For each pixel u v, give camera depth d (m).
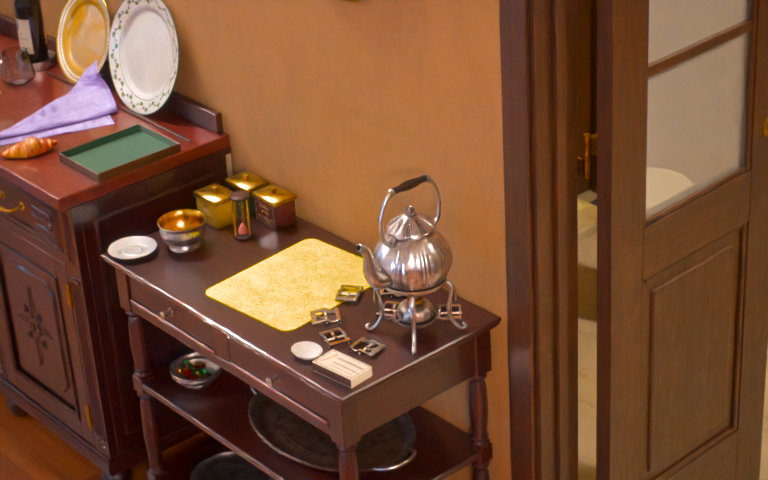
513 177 3.419
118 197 4.054
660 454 3.914
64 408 4.404
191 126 4.272
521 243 3.472
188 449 4.567
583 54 5.579
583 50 5.572
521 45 3.262
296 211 4.122
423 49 3.522
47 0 4.749
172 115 4.342
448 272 3.726
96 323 4.132
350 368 3.419
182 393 4.051
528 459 3.714
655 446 3.887
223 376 4.110
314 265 3.861
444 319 3.604
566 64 3.334
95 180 4.009
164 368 4.158
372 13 3.614
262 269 3.858
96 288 4.097
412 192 3.727
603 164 3.443
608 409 3.703
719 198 3.742
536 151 3.359
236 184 4.100
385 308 3.673
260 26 3.963
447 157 3.586
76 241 4.013
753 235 3.891
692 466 4.024
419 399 3.566
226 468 4.242
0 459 4.572
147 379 4.106
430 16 3.467
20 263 4.331
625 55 3.343
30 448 4.612
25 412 4.736
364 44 3.674
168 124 4.291
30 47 4.658
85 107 4.415
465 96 3.469
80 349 4.206
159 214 4.154
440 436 3.829
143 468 4.499
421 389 3.560
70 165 4.085
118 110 4.393
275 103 4.028
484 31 3.353
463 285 3.700
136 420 4.318
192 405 4.001
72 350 4.247
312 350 3.527
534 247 3.467
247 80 4.088
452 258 3.491
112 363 4.206
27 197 4.136
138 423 4.326
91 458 4.361
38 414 4.543
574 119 3.404
